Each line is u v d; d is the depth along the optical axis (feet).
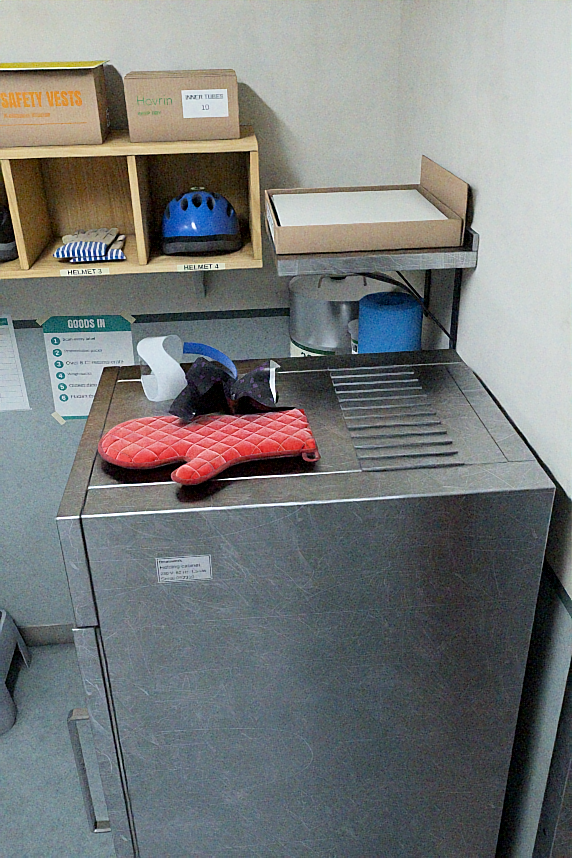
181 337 7.153
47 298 6.877
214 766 3.837
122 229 6.627
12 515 7.902
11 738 7.600
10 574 8.244
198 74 5.456
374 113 6.382
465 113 4.596
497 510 3.247
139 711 3.618
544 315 3.606
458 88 4.704
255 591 3.342
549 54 3.402
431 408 3.844
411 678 3.667
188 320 7.082
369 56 6.179
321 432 3.674
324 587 3.364
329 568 3.317
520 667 3.692
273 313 7.119
